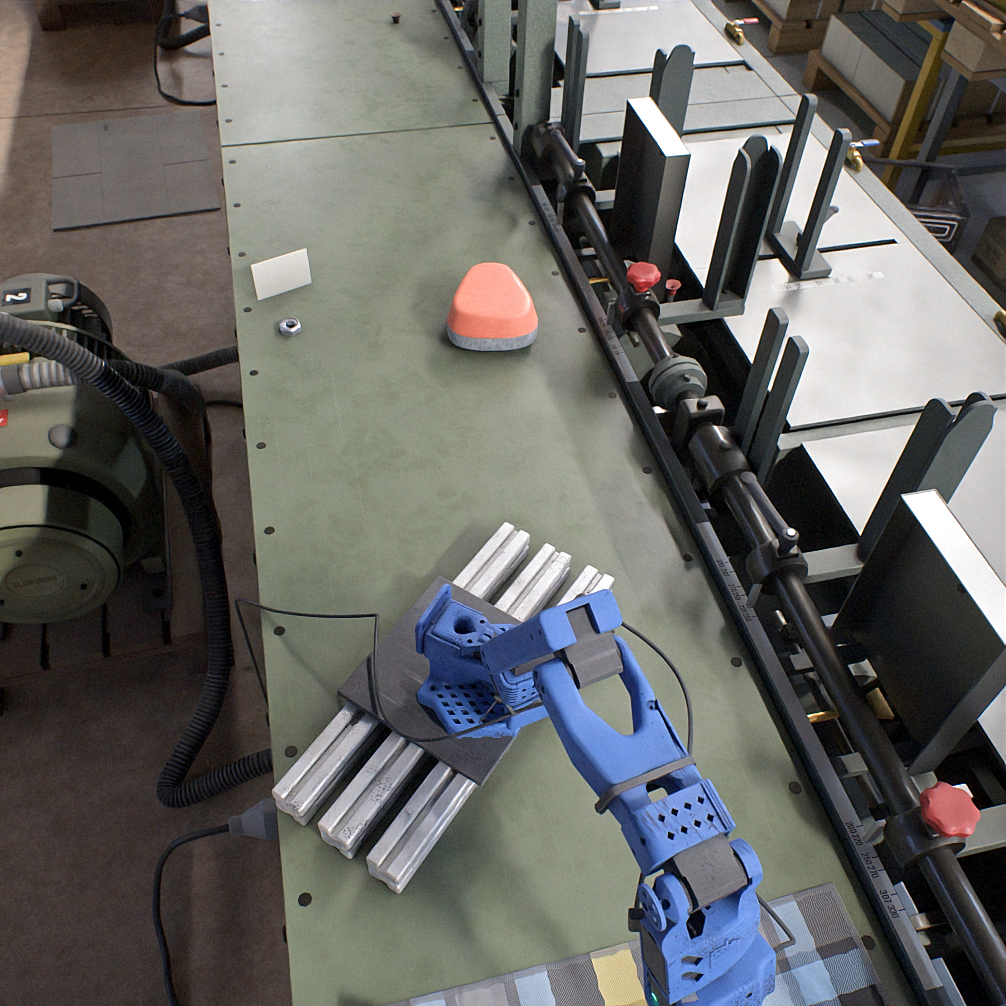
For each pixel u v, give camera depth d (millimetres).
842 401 1093
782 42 3773
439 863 727
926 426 770
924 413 770
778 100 1593
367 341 1143
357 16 1774
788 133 1516
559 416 1064
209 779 1656
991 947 643
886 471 1020
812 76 3570
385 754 753
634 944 691
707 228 1327
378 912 702
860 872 727
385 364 1115
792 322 1189
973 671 711
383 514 960
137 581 1827
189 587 1820
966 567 673
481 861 729
